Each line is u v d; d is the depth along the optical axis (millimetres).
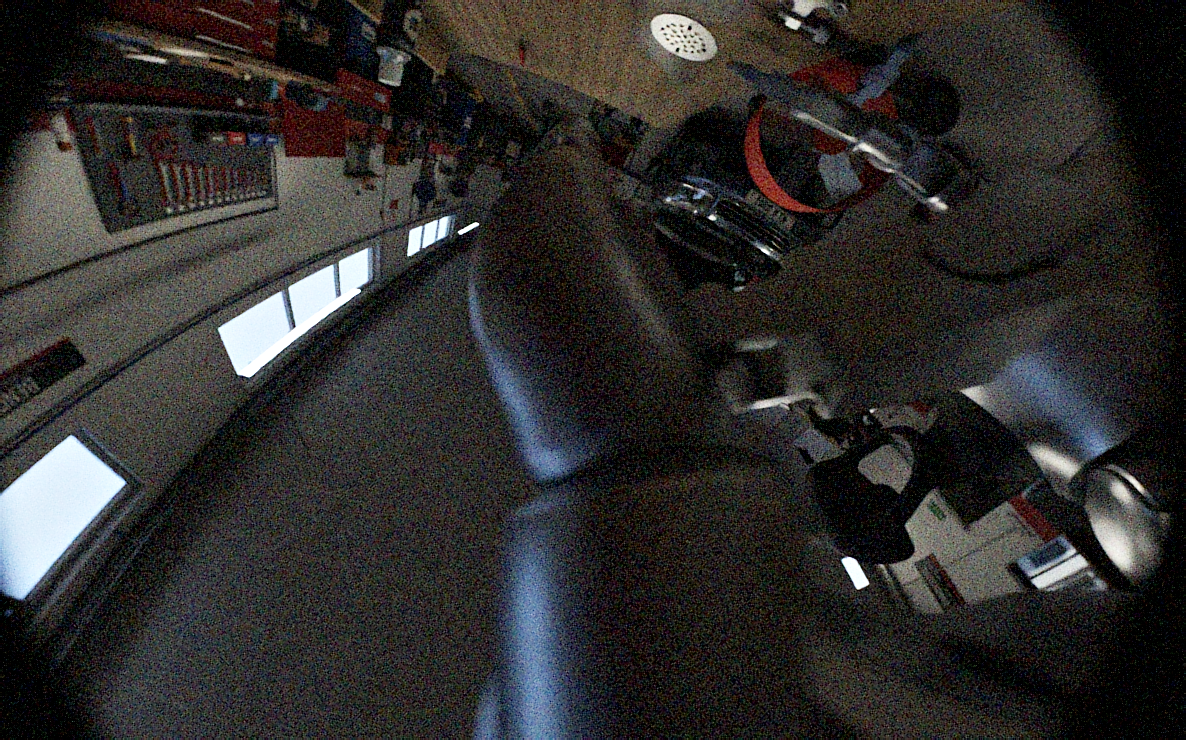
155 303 1001
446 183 5658
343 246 3024
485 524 2523
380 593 1709
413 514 2304
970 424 136
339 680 1162
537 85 2716
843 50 160
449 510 2485
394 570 1884
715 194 1986
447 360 4119
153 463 1096
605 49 377
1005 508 2155
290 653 1132
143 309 929
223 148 1083
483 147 5427
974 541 2423
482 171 7497
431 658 1516
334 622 1412
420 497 2459
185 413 1359
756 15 178
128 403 907
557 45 411
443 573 2029
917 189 195
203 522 1348
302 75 1004
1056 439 71
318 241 2527
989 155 535
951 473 147
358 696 1143
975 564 2295
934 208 200
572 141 75
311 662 1159
